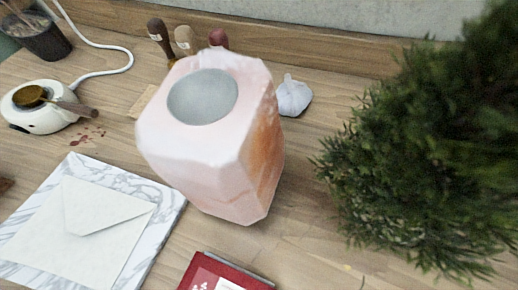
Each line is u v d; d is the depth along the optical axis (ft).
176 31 1.414
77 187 1.322
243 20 1.500
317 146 1.325
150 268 1.140
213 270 1.059
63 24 2.091
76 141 1.533
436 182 0.610
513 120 0.463
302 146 1.336
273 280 1.064
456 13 1.159
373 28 1.317
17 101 1.526
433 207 0.681
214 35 1.359
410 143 0.616
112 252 1.154
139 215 1.219
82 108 1.380
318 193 1.209
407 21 1.238
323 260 1.076
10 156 1.536
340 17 1.331
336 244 1.098
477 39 0.448
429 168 0.643
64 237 1.215
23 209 1.319
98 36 1.984
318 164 1.277
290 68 1.600
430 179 0.627
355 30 1.358
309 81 1.533
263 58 1.647
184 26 1.421
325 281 1.040
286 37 1.458
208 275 1.051
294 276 1.062
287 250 1.110
